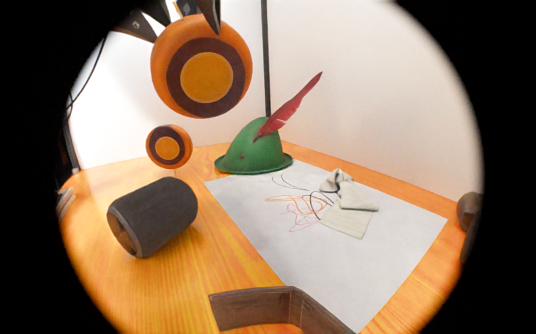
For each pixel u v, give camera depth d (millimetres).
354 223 292
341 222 294
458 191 322
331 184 389
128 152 682
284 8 632
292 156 633
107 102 592
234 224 309
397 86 386
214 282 210
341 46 482
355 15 417
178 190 260
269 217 322
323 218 310
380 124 447
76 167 586
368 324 157
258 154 511
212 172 527
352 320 162
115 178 517
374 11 371
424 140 365
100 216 335
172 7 579
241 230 294
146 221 212
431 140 352
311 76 613
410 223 286
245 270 225
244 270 225
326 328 126
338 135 575
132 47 570
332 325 120
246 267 229
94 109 576
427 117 348
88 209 359
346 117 533
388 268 213
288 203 361
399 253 232
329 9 475
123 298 184
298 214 327
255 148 511
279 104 820
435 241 243
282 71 744
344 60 487
